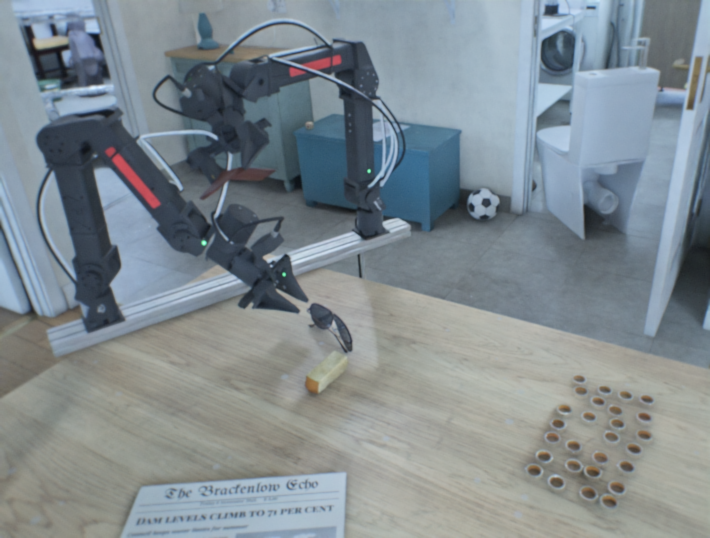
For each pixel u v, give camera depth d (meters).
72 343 1.166
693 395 1.001
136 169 1.044
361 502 0.840
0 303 2.729
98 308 1.164
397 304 1.274
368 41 3.419
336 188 3.435
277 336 1.189
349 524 0.809
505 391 1.027
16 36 2.311
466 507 0.826
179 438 0.959
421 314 1.238
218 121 1.094
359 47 1.257
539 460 0.884
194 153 1.080
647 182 3.756
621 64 5.674
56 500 0.861
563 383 1.039
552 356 1.104
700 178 2.757
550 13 4.383
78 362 1.139
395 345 1.150
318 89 3.727
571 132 2.944
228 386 1.064
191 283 1.380
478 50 3.130
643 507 0.815
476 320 1.213
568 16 4.420
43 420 1.005
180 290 1.299
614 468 0.875
